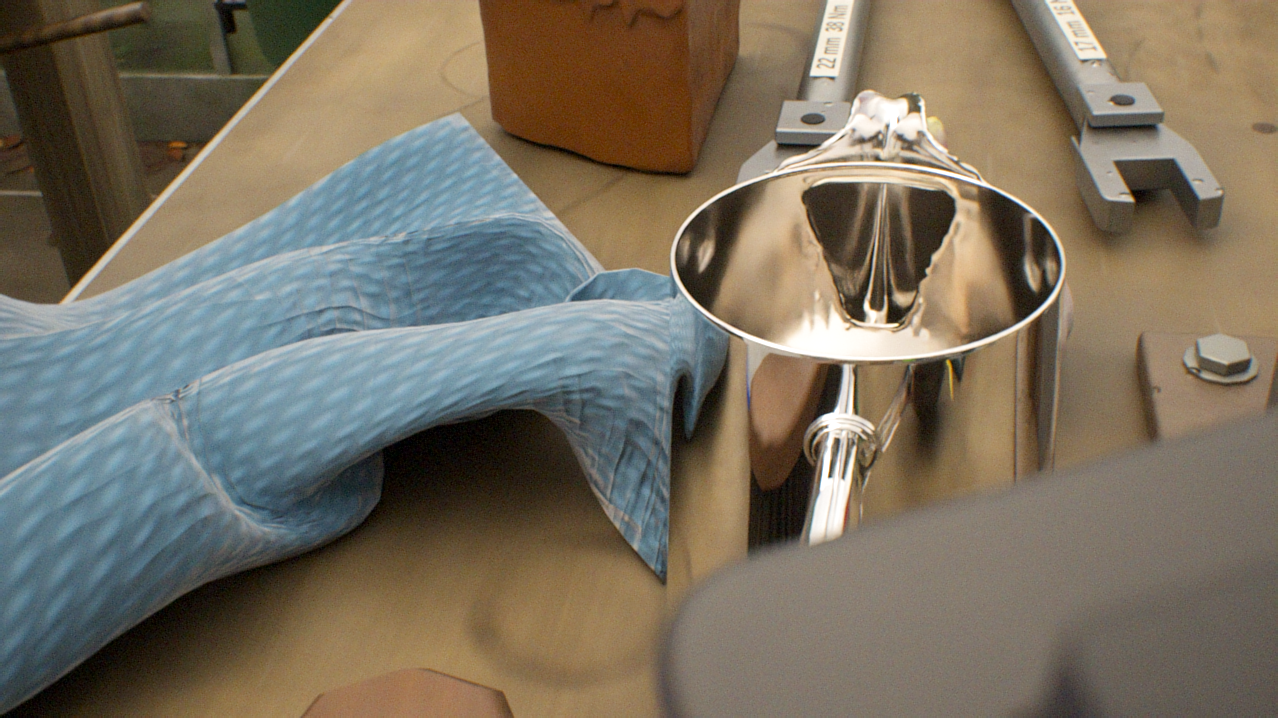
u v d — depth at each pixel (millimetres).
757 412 226
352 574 325
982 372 218
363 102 541
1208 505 52
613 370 320
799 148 448
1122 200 410
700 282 263
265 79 2487
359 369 322
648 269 427
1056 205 444
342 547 333
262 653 306
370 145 510
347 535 336
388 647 306
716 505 242
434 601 316
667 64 450
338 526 329
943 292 275
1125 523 52
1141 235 426
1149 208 439
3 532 278
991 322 269
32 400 324
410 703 224
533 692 293
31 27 860
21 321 346
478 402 311
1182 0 575
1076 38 495
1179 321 387
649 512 325
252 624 314
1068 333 355
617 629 306
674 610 52
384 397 315
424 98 540
